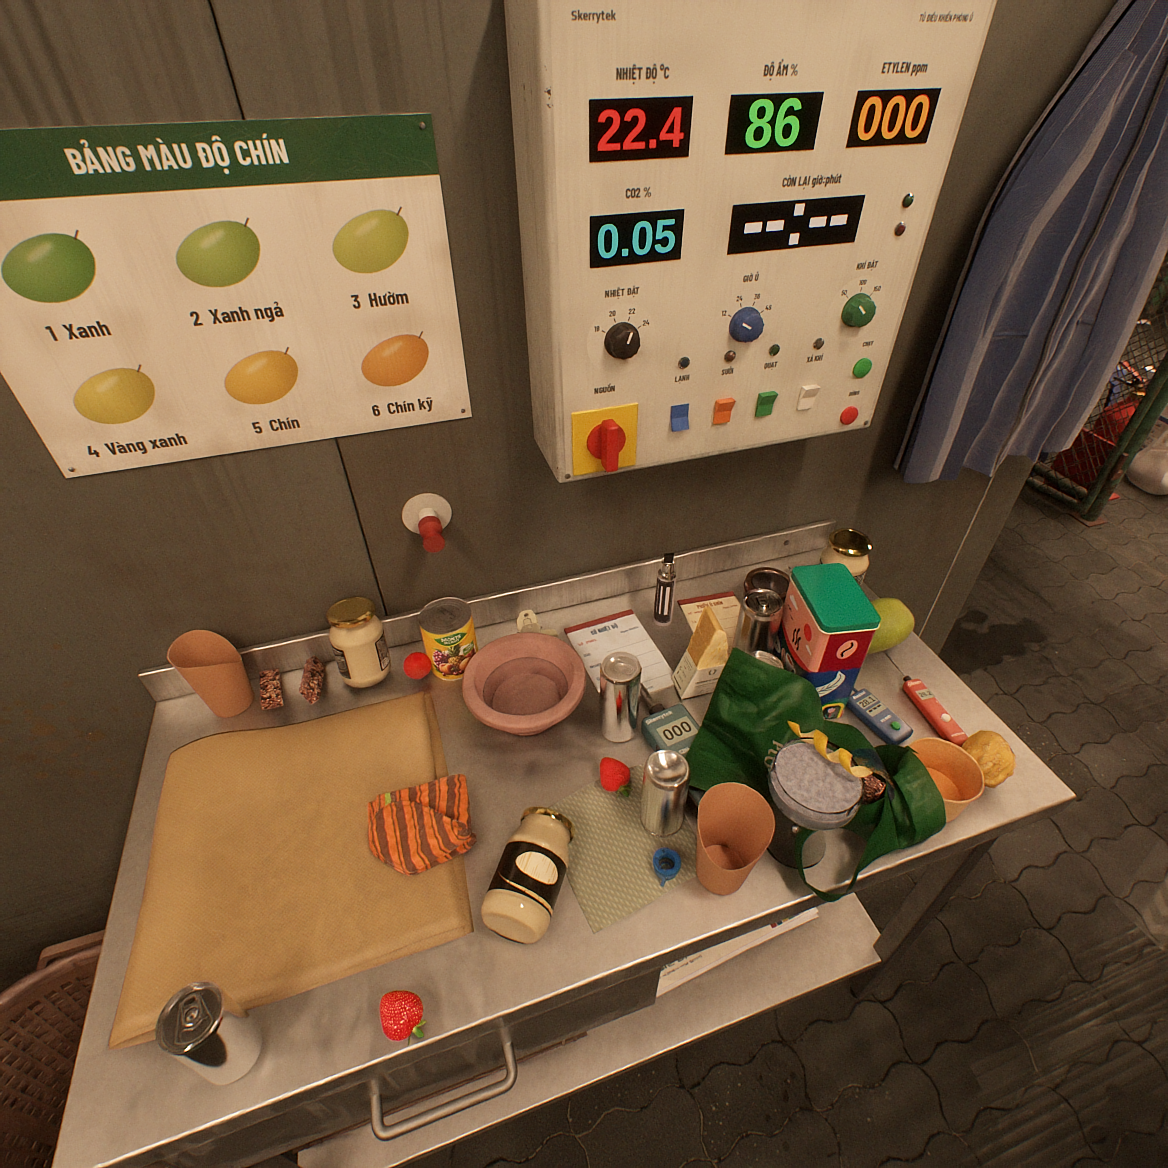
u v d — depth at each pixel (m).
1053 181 0.812
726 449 0.860
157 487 0.779
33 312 0.634
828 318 0.784
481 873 0.756
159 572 0.847
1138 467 2.871
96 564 0.814
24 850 1.073
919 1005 1.376
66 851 1.105
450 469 0.890
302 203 0.649
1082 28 0.792
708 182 0.642
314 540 0.890
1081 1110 1.242
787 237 0.703
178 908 0.699
